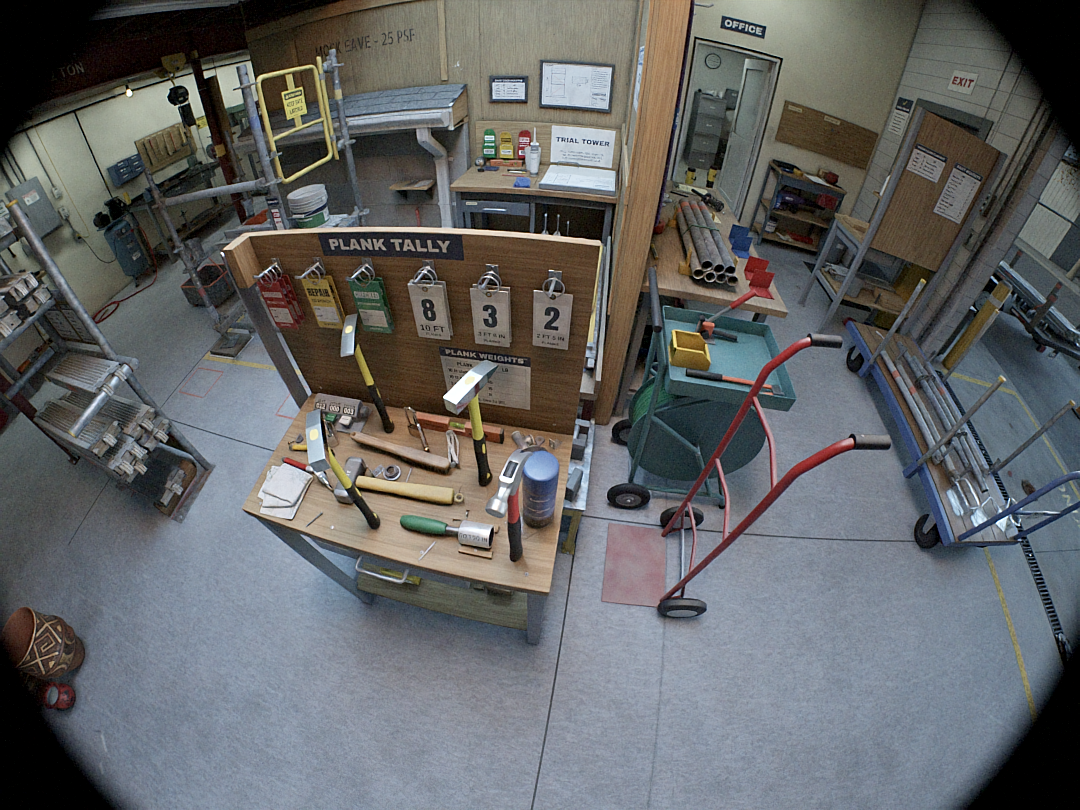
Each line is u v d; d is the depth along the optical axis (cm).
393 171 256.0
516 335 76.7
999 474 185.1
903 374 202.3
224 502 169.7
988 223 166.7
